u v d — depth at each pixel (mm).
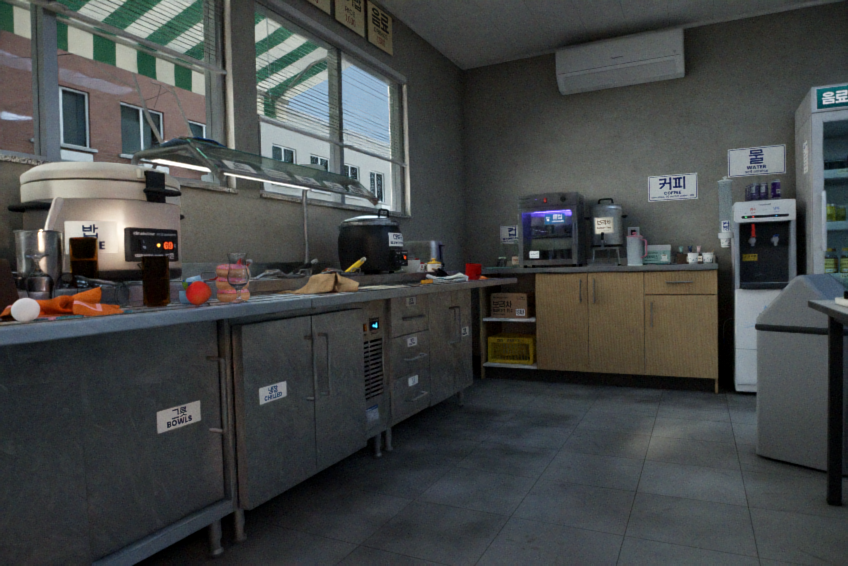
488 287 4712
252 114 2669
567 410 3522
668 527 1923
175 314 1233
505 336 4869
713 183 4231
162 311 1223
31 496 1273
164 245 1582
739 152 4142
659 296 3946
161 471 1620
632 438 2919
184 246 2307
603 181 4586
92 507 1429
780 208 3608
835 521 1911
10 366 1239
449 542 1870
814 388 2360
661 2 3886
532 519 2023
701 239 4285
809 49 3919
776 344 2479
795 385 2421
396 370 2791
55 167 1445
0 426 1218
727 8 3990
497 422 3299
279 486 1960
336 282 1971
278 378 1963
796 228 3952
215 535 1804
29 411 1274
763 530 1872
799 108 3744
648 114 4412
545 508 2111
